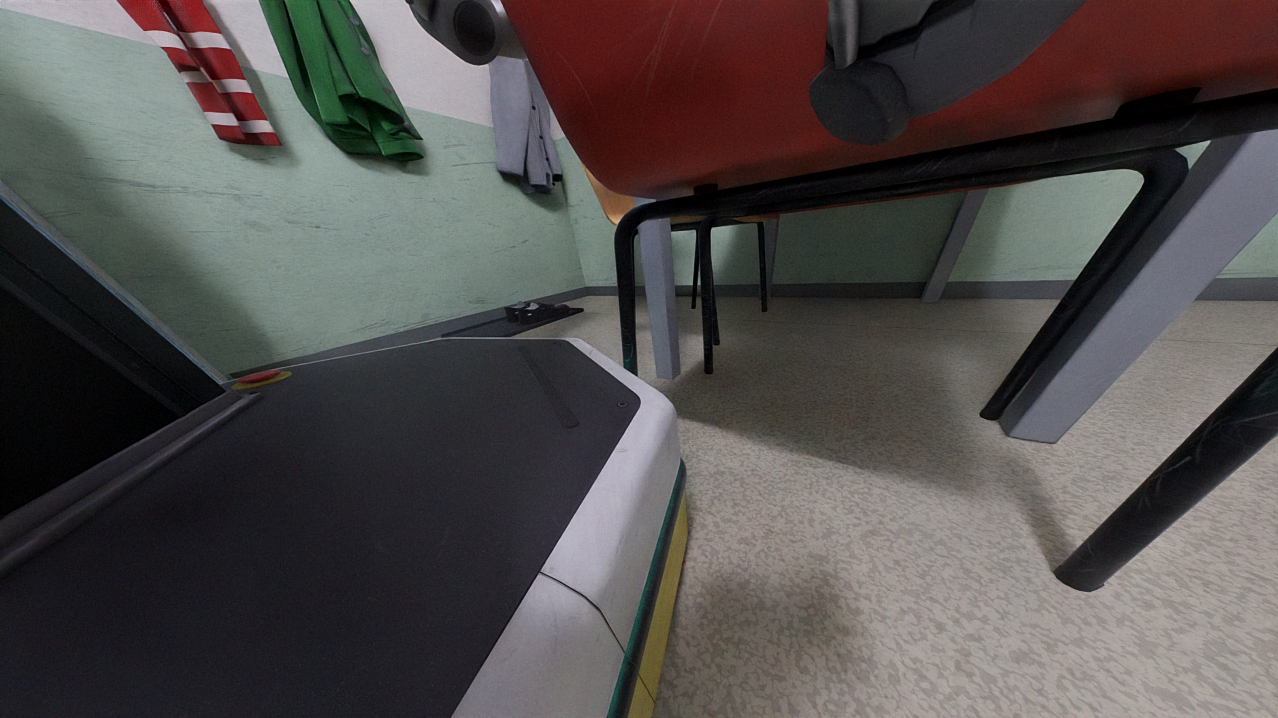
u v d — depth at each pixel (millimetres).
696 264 1273
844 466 418
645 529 156
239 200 860
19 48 609
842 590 278
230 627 100
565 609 98
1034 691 210
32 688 89
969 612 254
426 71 1134
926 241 1105
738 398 616
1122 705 200
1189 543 287
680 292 1726
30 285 181
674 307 640
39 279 187
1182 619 237
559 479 149
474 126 1304
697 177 243
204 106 760
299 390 301
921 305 1107
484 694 79
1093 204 885
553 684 84
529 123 1362
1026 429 422
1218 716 193
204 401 249
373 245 1118
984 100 143
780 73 148
